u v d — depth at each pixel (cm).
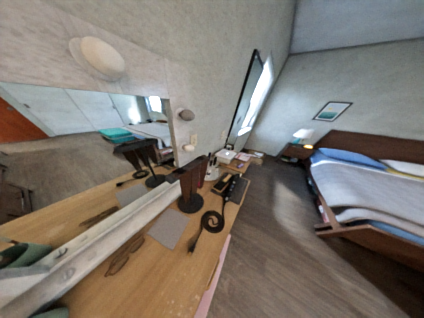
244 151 285.9
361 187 97.3
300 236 100.4
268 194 147.2
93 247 35.2
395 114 143.3
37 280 26.4
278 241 95.3
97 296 28.6
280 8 67.9
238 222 108.4
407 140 147.6
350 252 91.5
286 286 71.2
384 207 77.3
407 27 98.6
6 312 23.8
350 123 169.4
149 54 21.8
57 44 13.7
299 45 137.9
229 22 40.8
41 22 12.3
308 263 82.8
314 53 148.8
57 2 14.9
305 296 67.9
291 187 164.3
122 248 38.1
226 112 81.9
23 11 11.3
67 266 30.9
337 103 163.3
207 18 33.1
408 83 126.4
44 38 12.9
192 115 34.3
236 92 78.3
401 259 73.3
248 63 70.5
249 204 129.6
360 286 73.6
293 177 189.7
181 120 38.8
